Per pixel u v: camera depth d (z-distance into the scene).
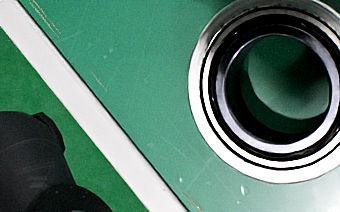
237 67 0.274
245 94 0.281
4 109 1.279
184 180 0.295
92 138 0.305
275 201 0.284
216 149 0.274
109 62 0.297
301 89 0.273
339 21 0.251
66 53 0.302
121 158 0.302
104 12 0.293
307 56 0.271
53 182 0.163
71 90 0.304
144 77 0.293
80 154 1.247
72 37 0.300
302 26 0.257
